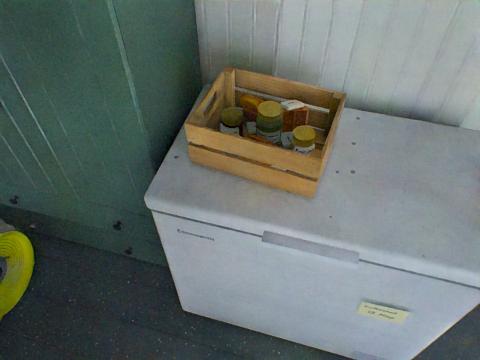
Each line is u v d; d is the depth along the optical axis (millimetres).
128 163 1229
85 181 1388
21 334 1663
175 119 1308
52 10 861
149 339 1647
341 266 1043
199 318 1702
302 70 1337
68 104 1091
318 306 1272
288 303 1319
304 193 1024
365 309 1166
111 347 1628
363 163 1120
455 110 1292
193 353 1611
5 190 1628
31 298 1763
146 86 1053
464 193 1050
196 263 1280
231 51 1357
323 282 1138
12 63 1027
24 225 1864
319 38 1232
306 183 992
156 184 1077
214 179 1087
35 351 1619
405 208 1021
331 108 1085
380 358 1463
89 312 1721
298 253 979
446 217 1003
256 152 977
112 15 833
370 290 1097
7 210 1783
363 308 1164
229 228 1063
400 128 1209
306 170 956
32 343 1640
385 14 1122
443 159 1128
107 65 940
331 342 1482
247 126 1188
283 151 937
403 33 1149
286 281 1199
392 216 1006
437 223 992
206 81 1488
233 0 1215
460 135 1188
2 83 1101
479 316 1699
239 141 971
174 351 1616
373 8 1119
